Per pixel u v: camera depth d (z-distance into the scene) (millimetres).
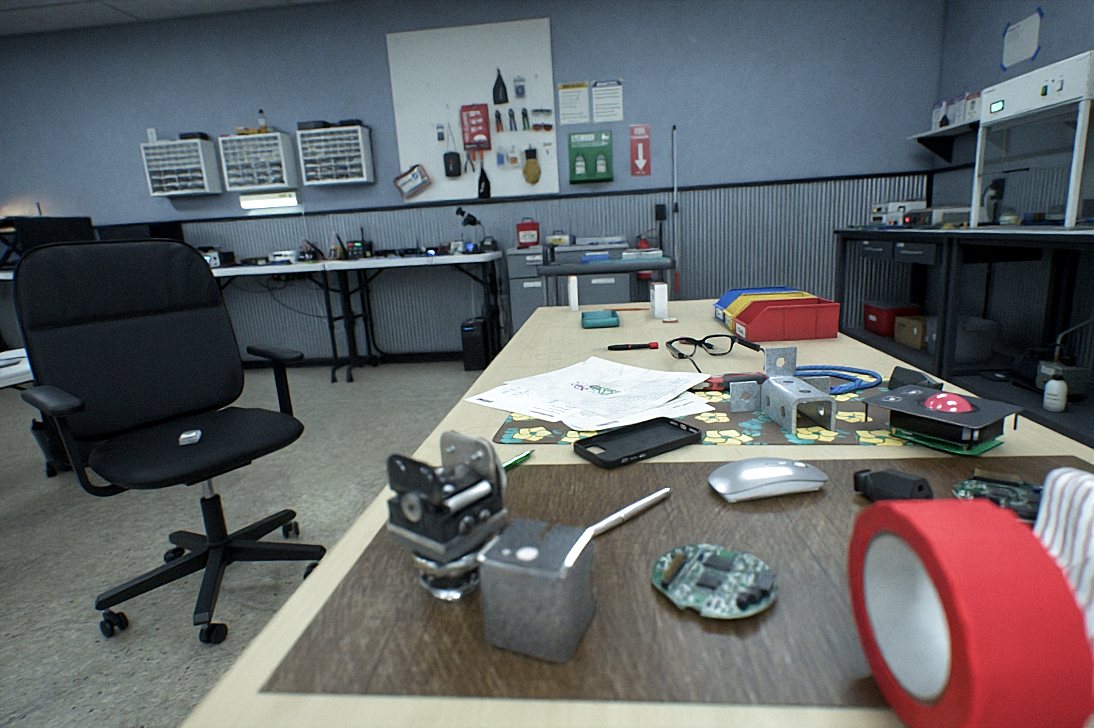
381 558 486
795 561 446
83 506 2428
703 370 1035
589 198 4411
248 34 4404
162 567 1673
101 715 1316
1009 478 529
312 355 4898
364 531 535
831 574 428
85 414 1621
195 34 4441
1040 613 246
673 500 556
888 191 4196
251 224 4703
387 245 4633
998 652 242
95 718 1309
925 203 3870
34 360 1565
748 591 388
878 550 331
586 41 4192
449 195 4502
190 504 2385
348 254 4466
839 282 4260
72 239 4567
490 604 364
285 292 4800
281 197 4580
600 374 1039
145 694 1371
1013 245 2418
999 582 253
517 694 334
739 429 730
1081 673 240
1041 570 255
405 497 401
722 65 4141
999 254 2935
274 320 4863
